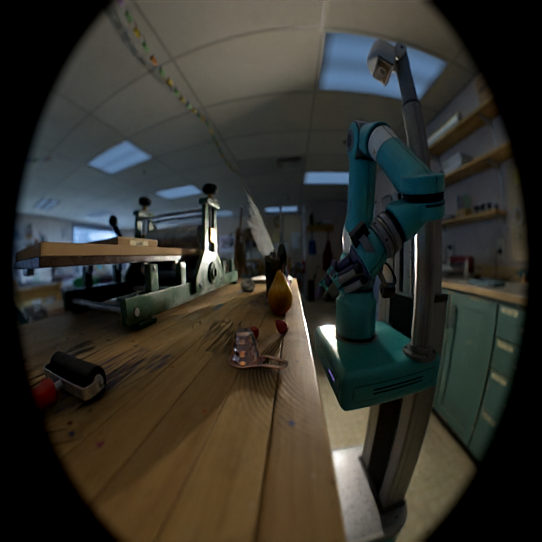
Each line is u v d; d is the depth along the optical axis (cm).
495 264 86.6
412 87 32.0
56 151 139.5
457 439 70.5
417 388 33.7
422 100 128.7
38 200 227.0
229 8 78.4
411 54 90.2
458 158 105.1
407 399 43.7
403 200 25.8
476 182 101.5
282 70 130.0
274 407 17.7
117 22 60.9
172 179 326.6
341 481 59.6
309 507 8.3
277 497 9.1
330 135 219.2
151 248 45.4
